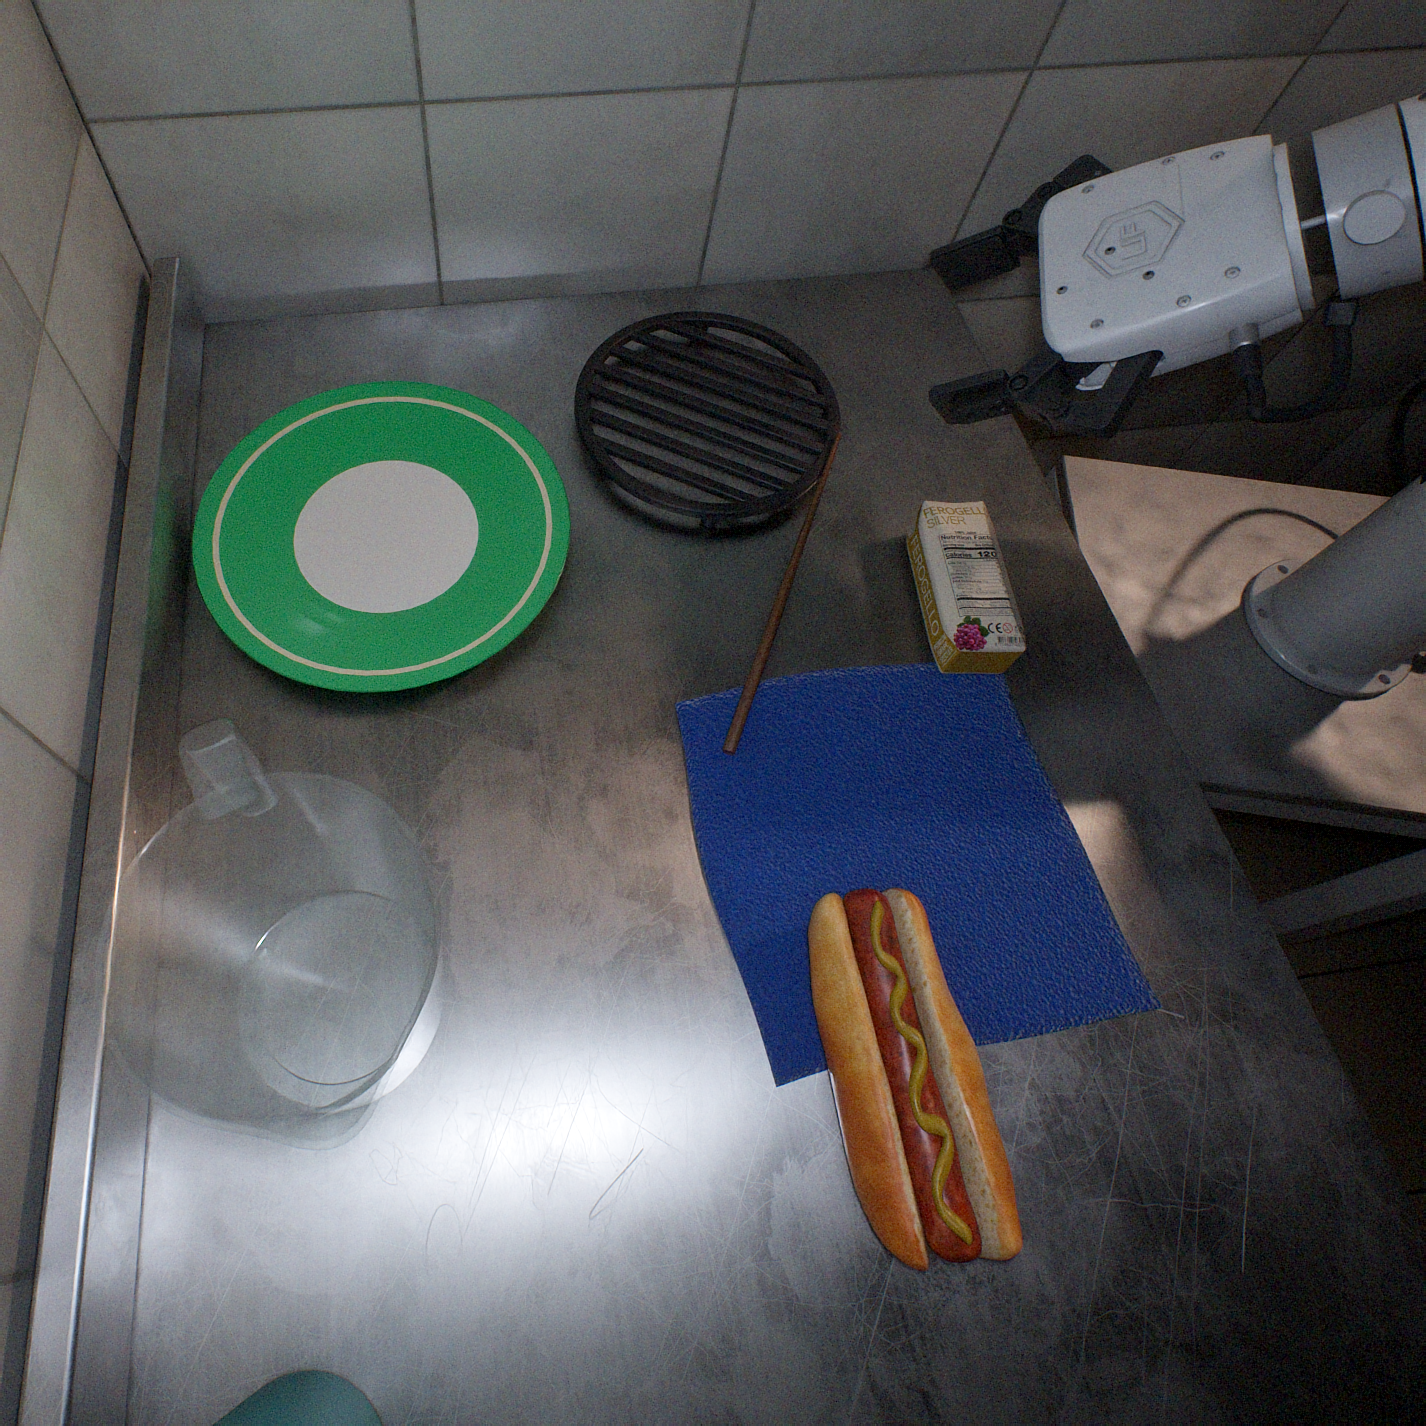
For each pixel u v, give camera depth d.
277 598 0.557
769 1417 0.379
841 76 0.601
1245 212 0.417
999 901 0.486
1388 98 0.674
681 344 0.686
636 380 0.643
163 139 0.574
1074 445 0.997
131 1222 0.396
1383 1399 0.387
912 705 0.541
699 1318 0.395
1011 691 0.549
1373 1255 0.412
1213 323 0.423
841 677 0.549
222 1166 0.418
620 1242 0.407
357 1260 0.401
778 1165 0.424
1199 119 0.667
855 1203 0.417
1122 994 0.464
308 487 0.603
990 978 0.466
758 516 0.609
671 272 0.719
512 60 0.562
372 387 0.633
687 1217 0.413
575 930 0.473
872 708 0.539
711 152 0.635
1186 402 0.958
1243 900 0.490
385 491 0.604
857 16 0.569
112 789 0.443
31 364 0.452
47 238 0.486
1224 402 0.968
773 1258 0.406
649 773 0.517
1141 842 0.505
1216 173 0.433
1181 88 0.643
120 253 0.598
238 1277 0.397
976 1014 0.457
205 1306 0.392
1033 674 0.555
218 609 0.543
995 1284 0.403
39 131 0.490
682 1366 0.386
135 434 0.553
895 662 0.557
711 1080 0.440
